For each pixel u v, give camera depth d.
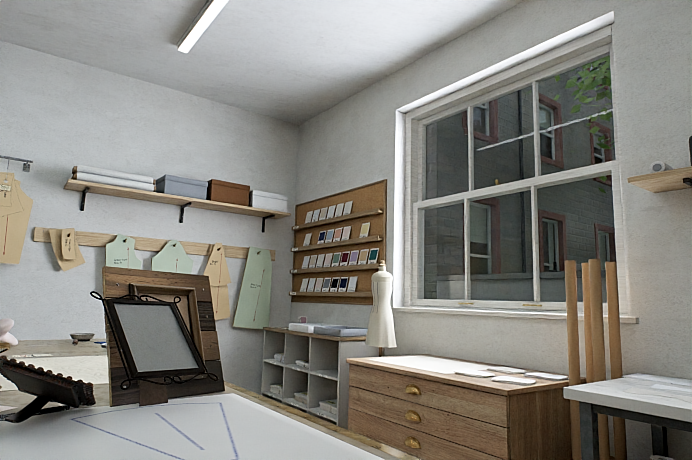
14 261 3.025
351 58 3.270
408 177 3.350
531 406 1.824
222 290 3.868
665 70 1.983
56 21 2.927
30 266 3.142
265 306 4.062
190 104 3.914
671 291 1.879
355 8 2.710
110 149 3.510
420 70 3.221
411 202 3.314
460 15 2.747
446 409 1.956
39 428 0.720
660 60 2.003
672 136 1.935
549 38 2.444
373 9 2.714
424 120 3.380
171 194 3.490
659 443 1.789
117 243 3.409
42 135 3.258
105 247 3.425
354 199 3.660
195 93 3.907
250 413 0.851
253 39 3.066
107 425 0.747
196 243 3.809
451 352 2.743
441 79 3.049
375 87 3.615
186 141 3.863
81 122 3.411
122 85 3.606
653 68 2.022
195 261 3.810
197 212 3.860
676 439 1.813
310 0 2.649
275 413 0.856
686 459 1.780
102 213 3.435
